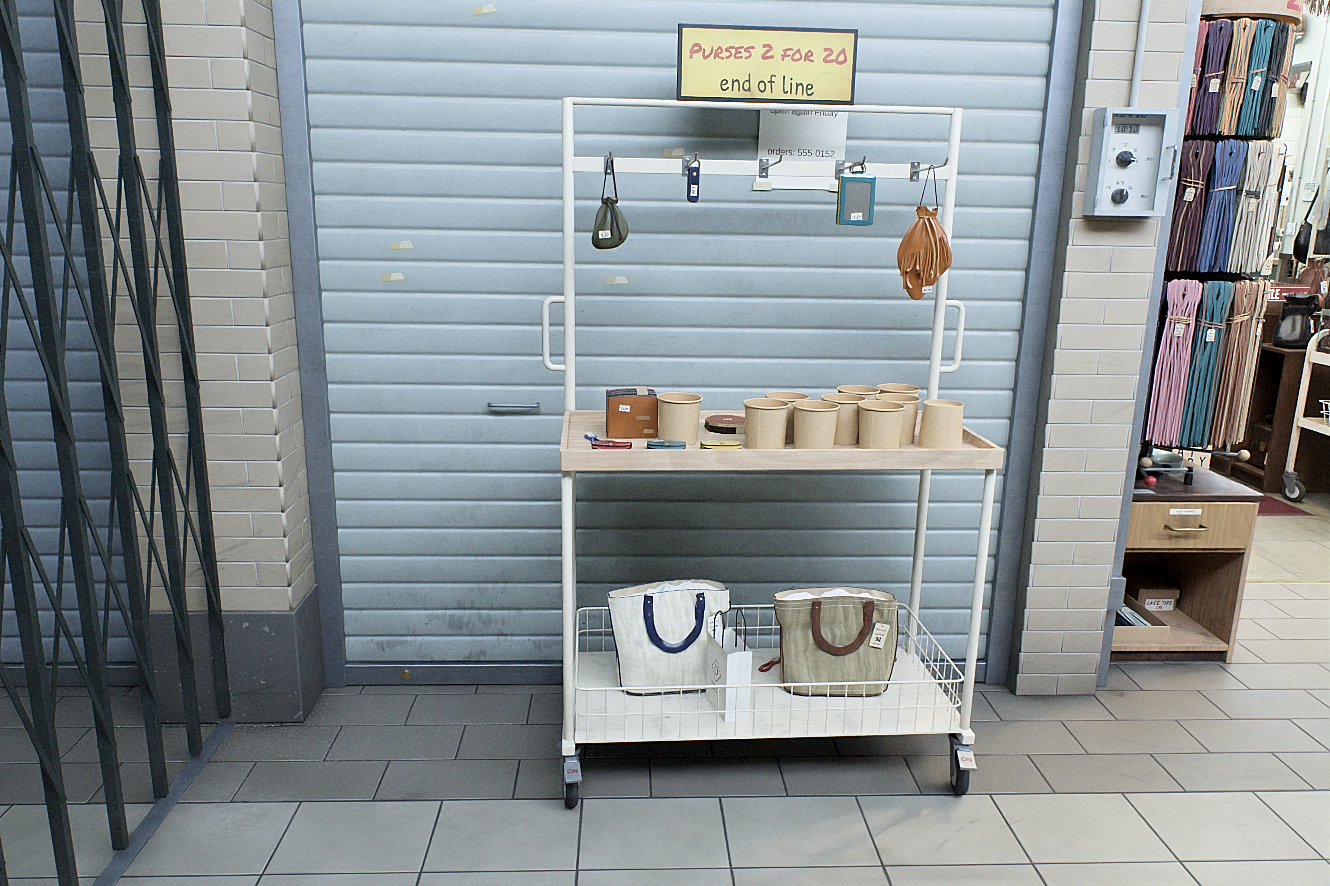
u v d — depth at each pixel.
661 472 2.473
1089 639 2.544
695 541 2.518
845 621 2.199
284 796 2.083
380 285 2.324
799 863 1.899
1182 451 3.207
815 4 2.217
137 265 1.918
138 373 2.155
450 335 2.360
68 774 2.148
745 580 2.553
